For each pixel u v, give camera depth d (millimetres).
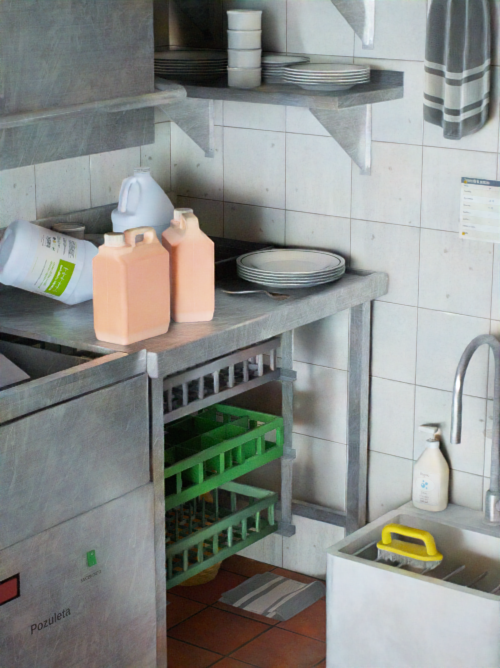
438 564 3809
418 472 3846
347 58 3827
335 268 3745
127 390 3114
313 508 4109
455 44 3584
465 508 3875
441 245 3782
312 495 4184
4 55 2674
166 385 3366
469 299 3767
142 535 3230
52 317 3485
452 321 3809
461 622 3416
